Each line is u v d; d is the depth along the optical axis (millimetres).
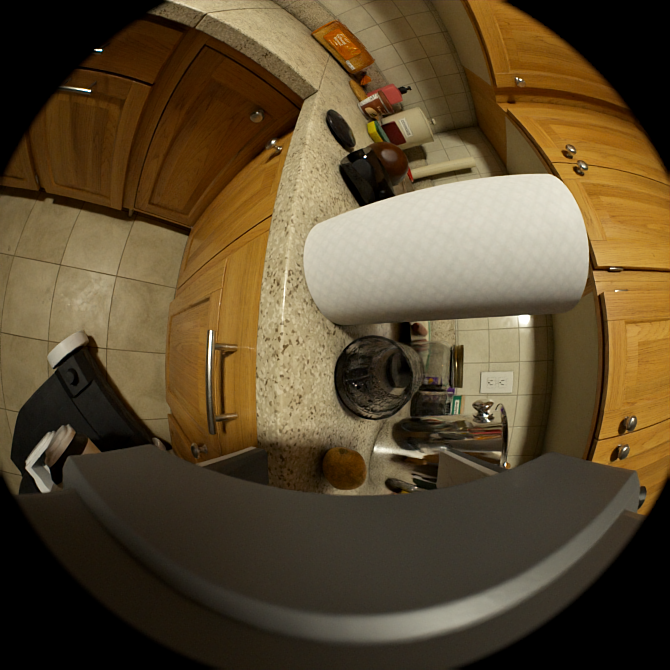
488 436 200
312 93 218
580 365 244
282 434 153
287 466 152
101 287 463
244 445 233
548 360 411
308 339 187
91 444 154
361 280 158
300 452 167
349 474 162
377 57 312
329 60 262
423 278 133
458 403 479
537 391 421
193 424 375
